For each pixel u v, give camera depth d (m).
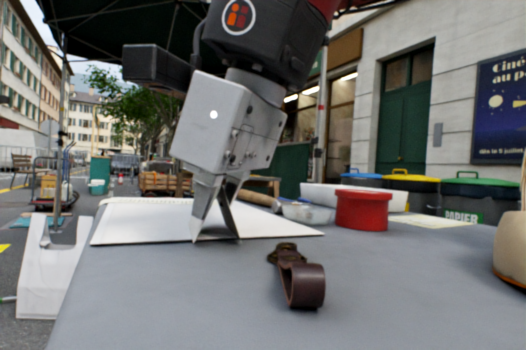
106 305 0.137
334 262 0.228
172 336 0.115
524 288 0.196
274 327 0.127
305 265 0.144
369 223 0.372
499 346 0.123
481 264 0.249
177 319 0.128
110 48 3.264
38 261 1.420
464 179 1.557
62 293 1.406
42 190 4.855
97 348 0.105
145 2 2.913
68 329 0.115
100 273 0.175
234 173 0.290
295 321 0.133
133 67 0.214
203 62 3.724
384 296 0.168
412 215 0.570
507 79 3.483
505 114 3.483
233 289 0.164
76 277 0.169
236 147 0.213
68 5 2.634
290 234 0.307
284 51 0.196
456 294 0.178
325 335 0.123
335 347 0.115
